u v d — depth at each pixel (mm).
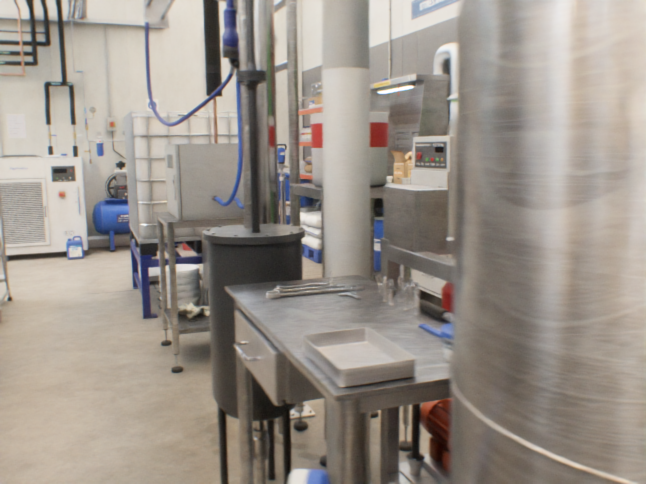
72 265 7264
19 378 3695
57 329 4691
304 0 9014
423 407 2177
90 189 8476
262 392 2175
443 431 2063
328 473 2311
